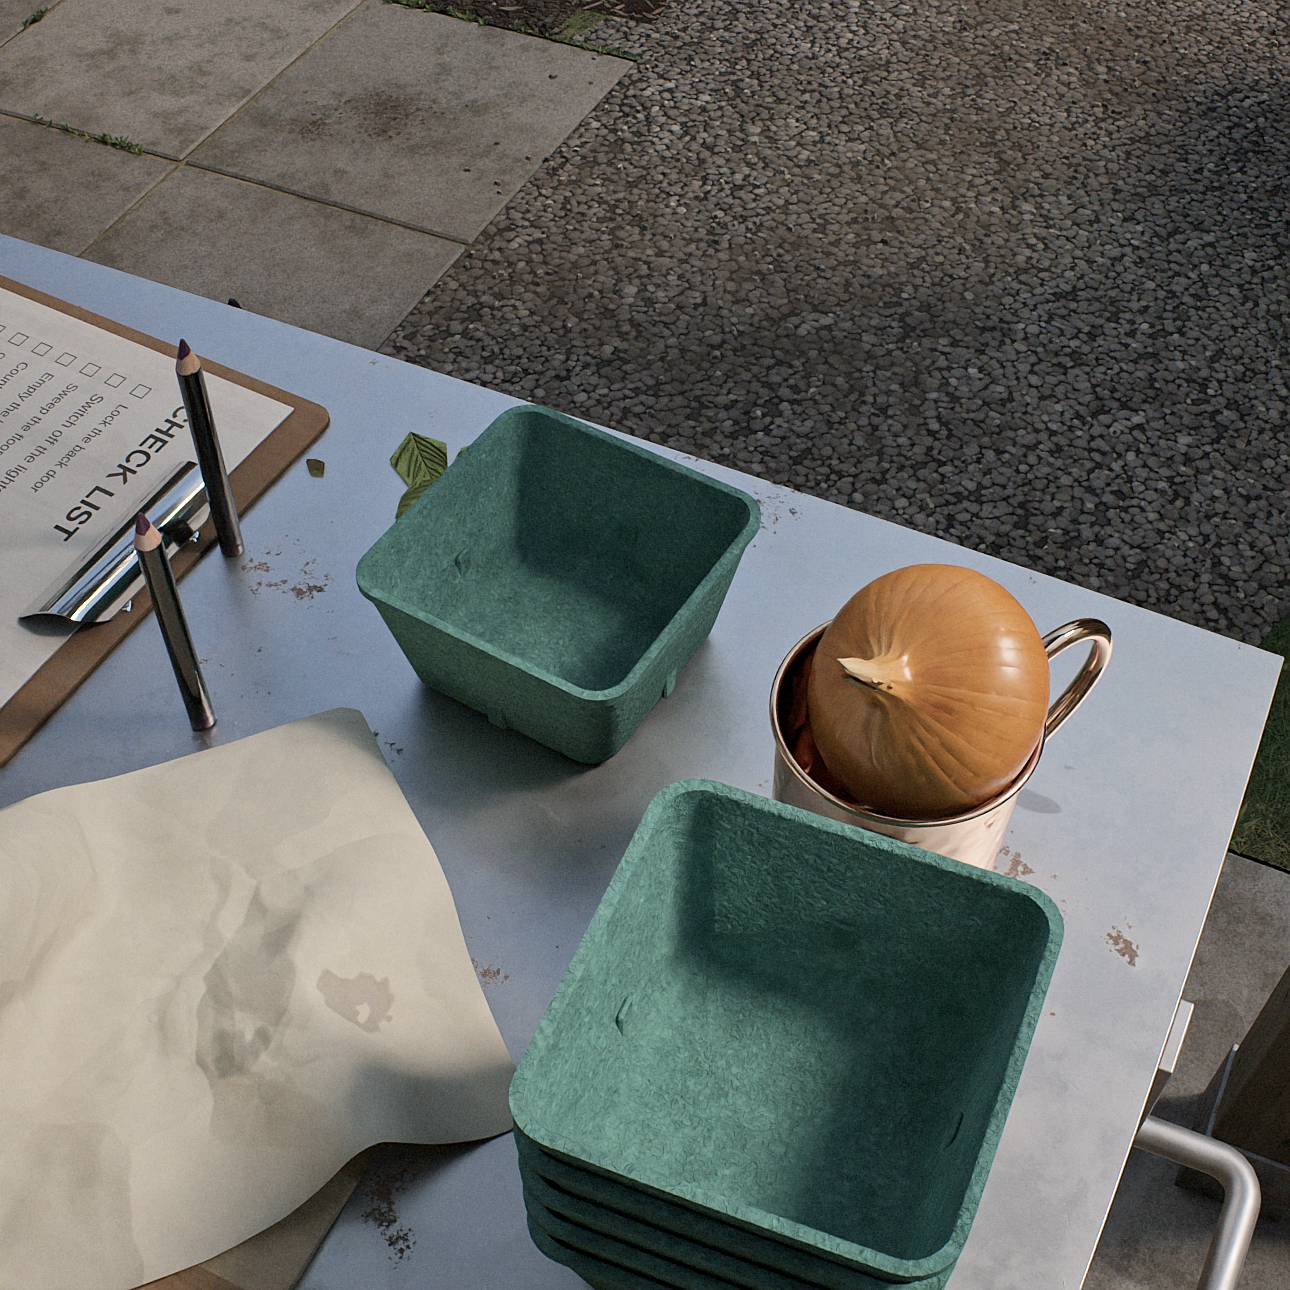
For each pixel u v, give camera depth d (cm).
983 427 205.2
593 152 239.7
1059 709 61.3
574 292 219.8
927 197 233.6
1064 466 201.2
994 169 239.0
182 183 234.5
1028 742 51.4
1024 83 253.7
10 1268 50.2
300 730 65.6
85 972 58.6
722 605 70.7
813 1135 47.4
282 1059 55.1
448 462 75.7
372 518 73.5
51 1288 50.2
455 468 66.3
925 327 216.6
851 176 237.0
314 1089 54.0
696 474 66.3
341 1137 52.9
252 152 239.2
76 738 65.8
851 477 199.4
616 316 216.9
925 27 263.3
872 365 211.8
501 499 69.4
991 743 50.7
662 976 49.4
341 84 250.4
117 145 241.6
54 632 68.6
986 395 208.8
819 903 48.4
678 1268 44.6
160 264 222.9
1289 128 248.7
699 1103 48.0
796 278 222.4
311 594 70.7
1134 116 249.0
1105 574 190.5
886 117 246.7
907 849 46.2
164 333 81.1
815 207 232.2
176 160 238.7
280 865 61.0
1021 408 207.4
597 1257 47.3
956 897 46.3
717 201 232.7
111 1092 55.6
